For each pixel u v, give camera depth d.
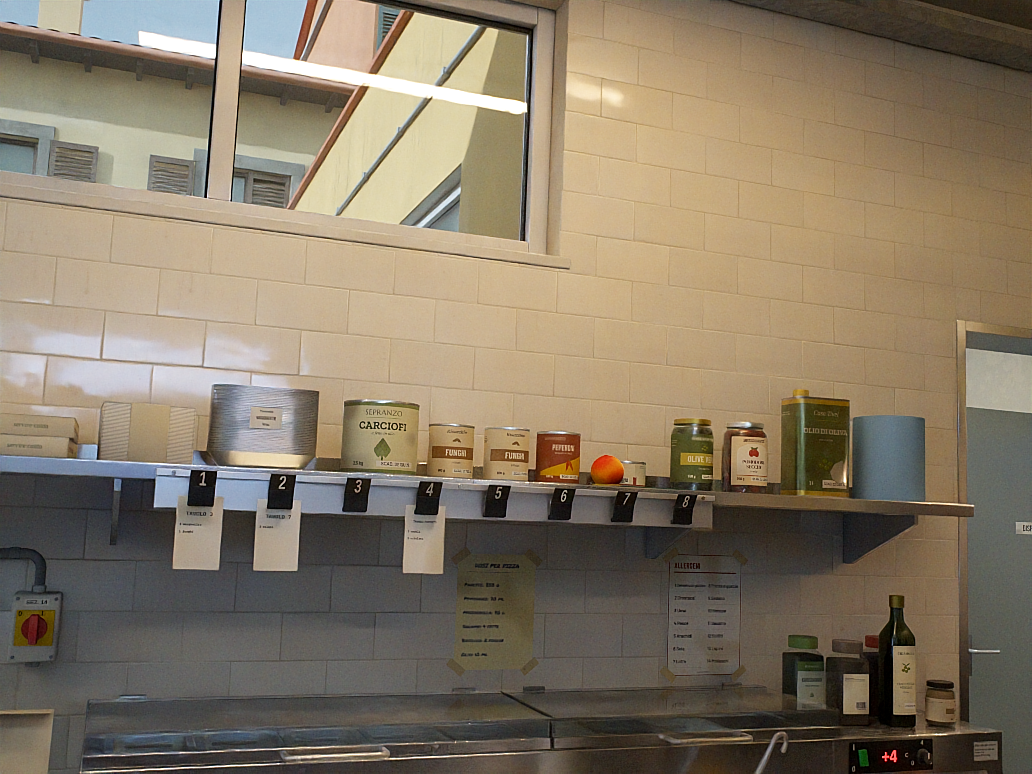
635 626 2.543
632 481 2.411
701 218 2.719
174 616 2.177
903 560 2.842
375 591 2.329
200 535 1.893
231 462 2.028
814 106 2.882
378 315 2.391
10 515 2.087
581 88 2.631
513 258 2.518
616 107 2.662
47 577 2.099
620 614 2.533
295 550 1.949
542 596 2.466
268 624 2.241
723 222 2.742
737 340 2.722
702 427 2.441
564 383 2.538
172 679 2.163
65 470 1.836
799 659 2.501
